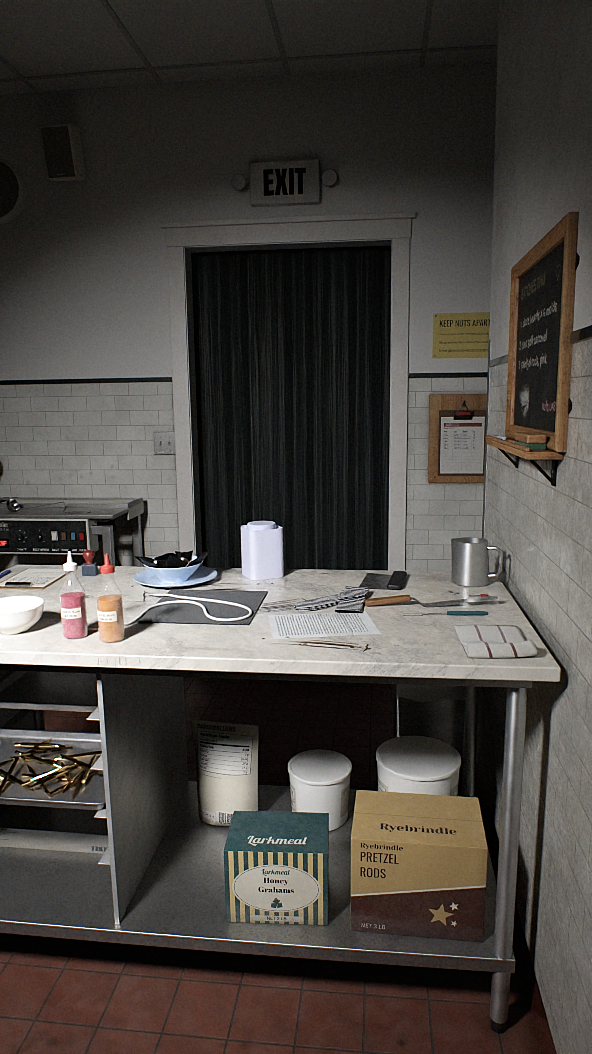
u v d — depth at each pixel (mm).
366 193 3200
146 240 3347
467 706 2032
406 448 3376
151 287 3385
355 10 2621
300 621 1596
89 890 1713
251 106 3186
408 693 2184
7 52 2892
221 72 3115
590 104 1199
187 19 2669
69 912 1638
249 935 1563
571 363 1321
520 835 1735
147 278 3380
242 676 1431
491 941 1535
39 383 3530
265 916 1596
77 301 3437
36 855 1849
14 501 3269
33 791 1652
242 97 3183
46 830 1861
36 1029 1543
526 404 1689
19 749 1855
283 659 1365
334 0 2552
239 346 3609
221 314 3587
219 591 1849
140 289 3393
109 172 3309
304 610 1671
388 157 3161
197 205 3292
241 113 3196
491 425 2244
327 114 3156
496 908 1480
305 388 3604
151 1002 1616
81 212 3357
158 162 3276
